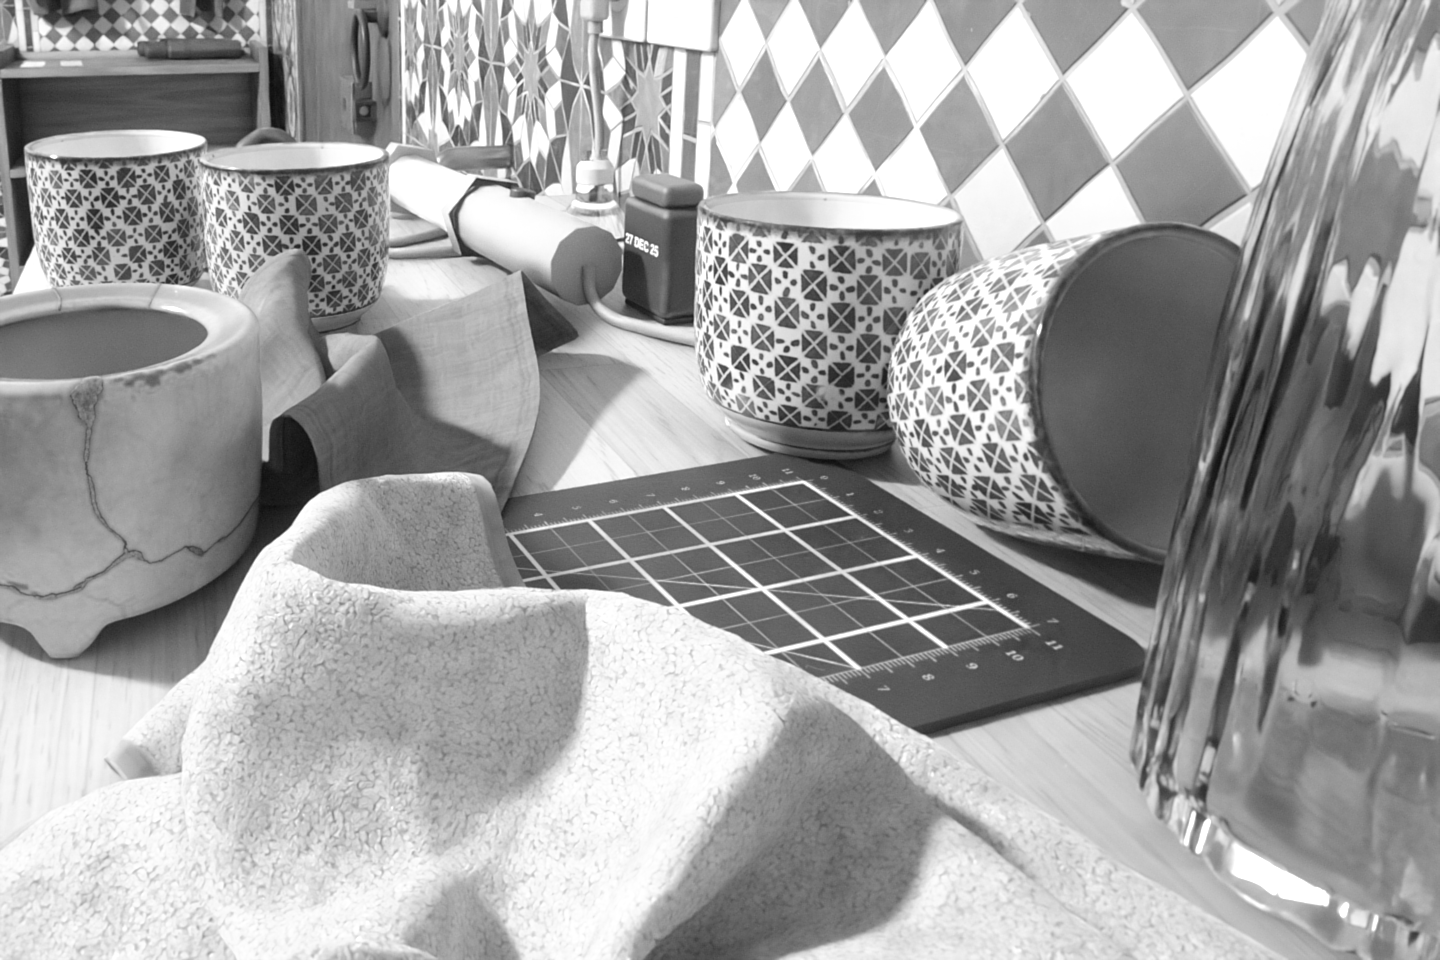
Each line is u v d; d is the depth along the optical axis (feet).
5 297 1.070
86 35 9.927
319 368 1.263
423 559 0.930
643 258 1.785
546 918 0.631
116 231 1.736
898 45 1.549
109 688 0.874
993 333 0.965
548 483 1.219
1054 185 1.291
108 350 1.123
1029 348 0.917
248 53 10.245
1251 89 1.049
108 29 9.958
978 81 1.401
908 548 1.060
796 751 0.613
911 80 1.526
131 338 1.122
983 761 0.789
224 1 10.130
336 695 0.683
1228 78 1.071
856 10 1.637
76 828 0.684
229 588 1.015
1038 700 0.850
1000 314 0.968
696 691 0.648
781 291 1.191
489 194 2.046
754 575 1.014
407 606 0.687
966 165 1.431
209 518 0.930
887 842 0.624
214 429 0.918
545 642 0.706
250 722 0.676
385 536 0.901
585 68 2.704
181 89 10.182
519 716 0.699
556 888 0.640
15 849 0.687
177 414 0.886
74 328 1.109
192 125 10.277
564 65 2.844
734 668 0.649
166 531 0.902
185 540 0.916
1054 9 1.275
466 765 0.686
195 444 0.903
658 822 0.611
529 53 3.110
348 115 5.784
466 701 0.690
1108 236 0.939
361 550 0.853
